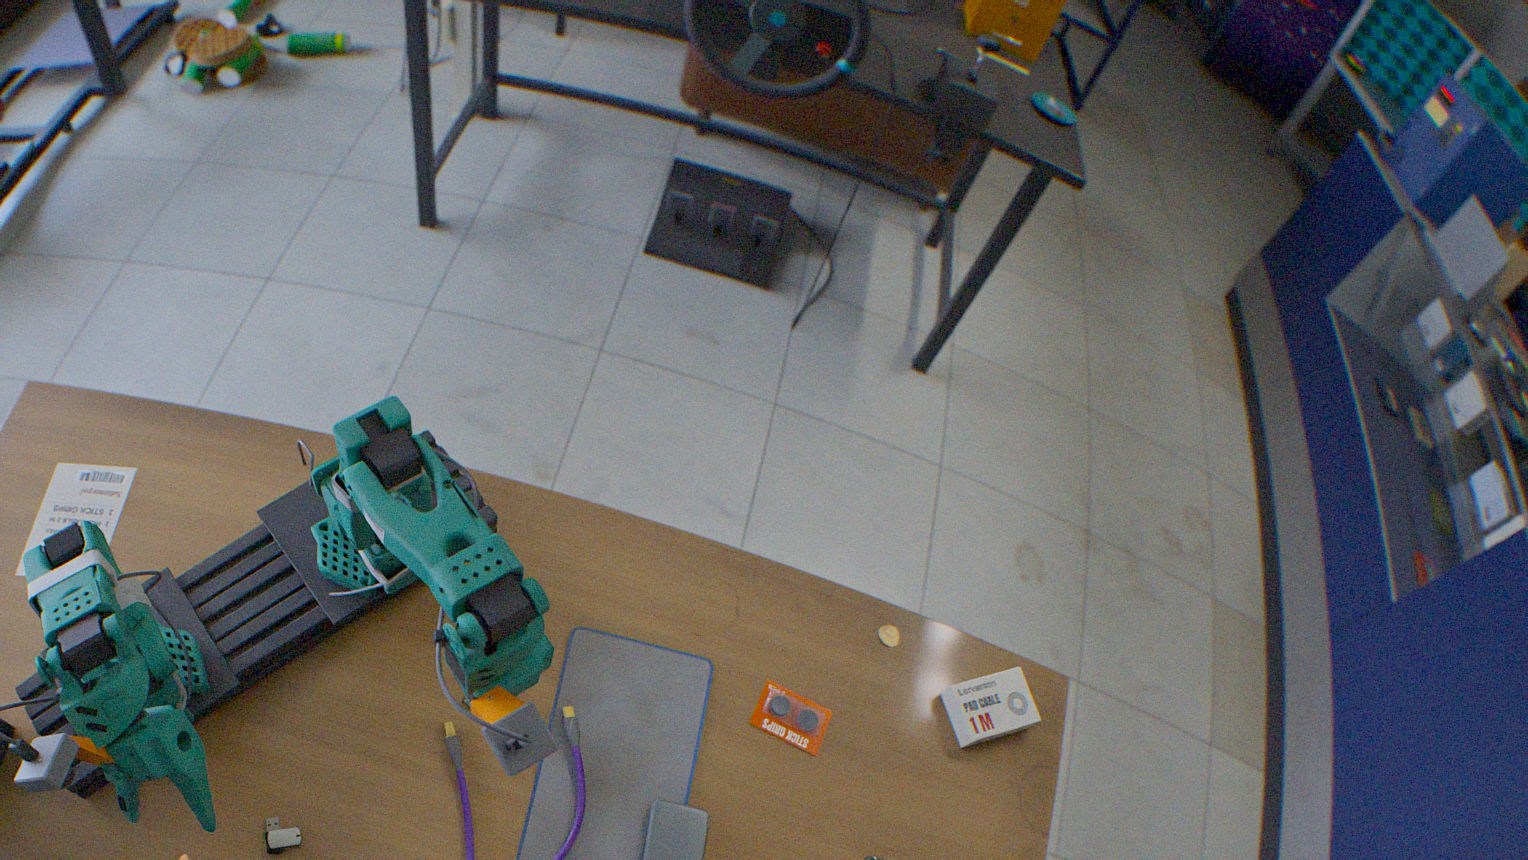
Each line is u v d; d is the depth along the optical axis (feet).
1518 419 2.604
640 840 2.664
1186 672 5.588
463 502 1.826
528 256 6.079
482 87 5.881
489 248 6.091
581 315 5.980
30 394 2.937
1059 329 6.102
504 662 1.896
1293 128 6.257
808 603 2.804
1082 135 6.690
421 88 4.773
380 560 2.286
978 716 2.665
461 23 5.402
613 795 2.686
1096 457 5.880
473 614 1.762
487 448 5.773
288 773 2.698
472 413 5.821
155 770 1.955
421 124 5.097
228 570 2.656
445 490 1.812
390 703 2.735
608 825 2.671
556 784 2.690
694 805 2.691
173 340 5.940
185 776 1.984
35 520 2.843
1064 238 6.324
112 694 1.869
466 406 5.830
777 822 2.684
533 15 6.713
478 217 6.151
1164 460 5.907
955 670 2.774
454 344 5.923
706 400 5.863
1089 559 5.719
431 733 2.721
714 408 5.852
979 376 5.972
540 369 5.890
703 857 2.627
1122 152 6.686
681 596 2.802
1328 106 6.915
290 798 2.686
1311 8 4.466
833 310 6.040
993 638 5.593
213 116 6.415
